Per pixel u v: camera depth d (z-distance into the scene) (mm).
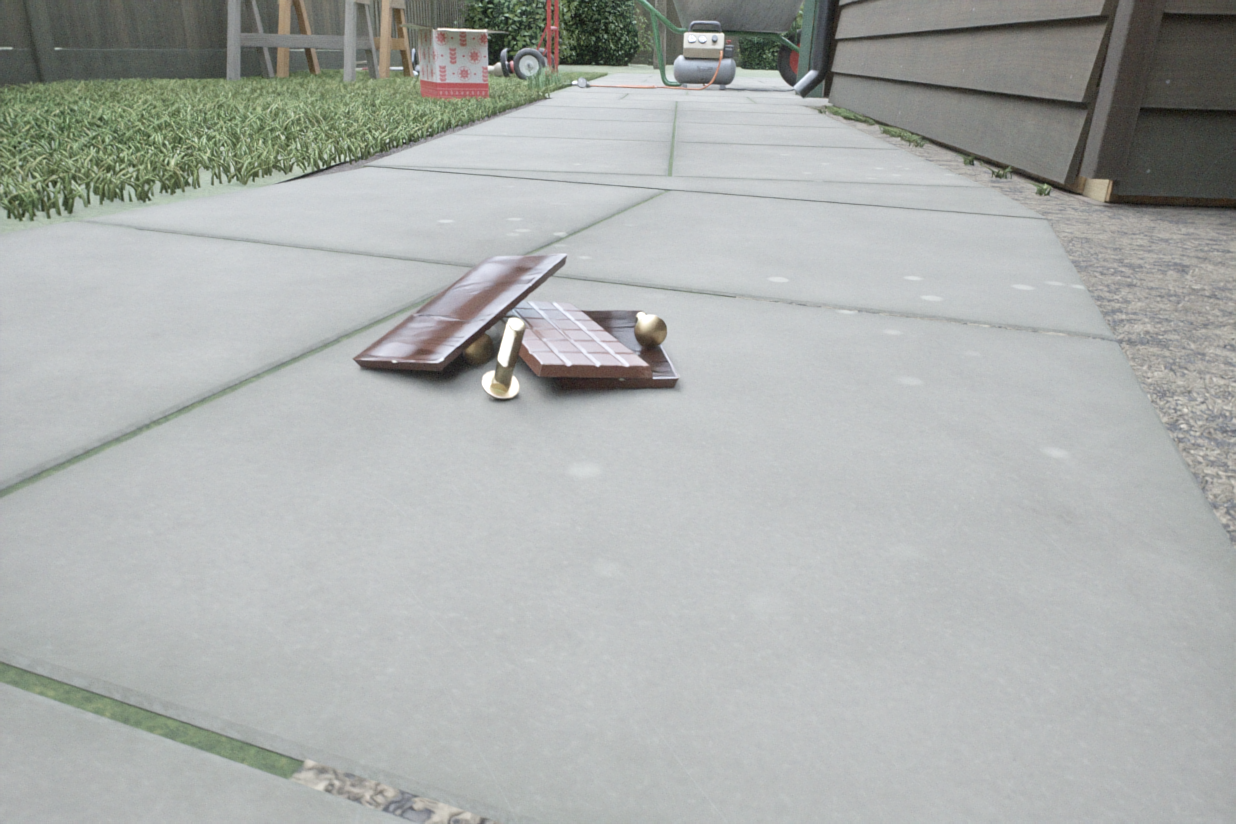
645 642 320
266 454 457
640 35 13209
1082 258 979
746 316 721
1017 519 413
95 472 433
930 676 306
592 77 6288
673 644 319
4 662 303
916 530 401
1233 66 1251
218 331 647
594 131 2321
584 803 251
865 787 259
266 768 263
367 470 443
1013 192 1460
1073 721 287
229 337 635
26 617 324
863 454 476
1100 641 327
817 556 378
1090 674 310
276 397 530
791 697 294
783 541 389
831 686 300
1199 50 1249
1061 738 280
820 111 3307
